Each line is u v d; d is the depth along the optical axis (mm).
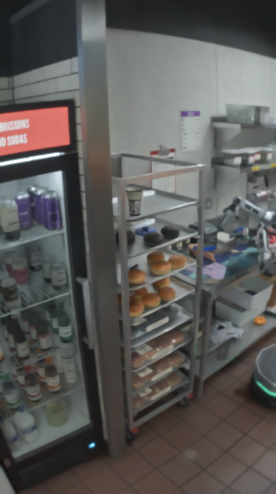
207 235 2669
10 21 1584
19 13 1487
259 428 2102
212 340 2694
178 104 2455
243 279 2243
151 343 2110
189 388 2289
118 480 1818
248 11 2651
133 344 1876
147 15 2082
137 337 1932
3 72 1680
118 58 2063
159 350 2045
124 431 1950
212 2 2377
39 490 1730
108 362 1698
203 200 1832
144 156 2085
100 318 1589
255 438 2027
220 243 2747
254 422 2160
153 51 2199
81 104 1280
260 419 2177
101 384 1761
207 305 2157
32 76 1541
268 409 2252
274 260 1932
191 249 2646
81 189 1431
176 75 2372
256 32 2781
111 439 1900
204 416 2274
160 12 2132
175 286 2096
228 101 2768
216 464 1874
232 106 2813
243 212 3235
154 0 2073
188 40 2346
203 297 3240
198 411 2325
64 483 1792
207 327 2211
